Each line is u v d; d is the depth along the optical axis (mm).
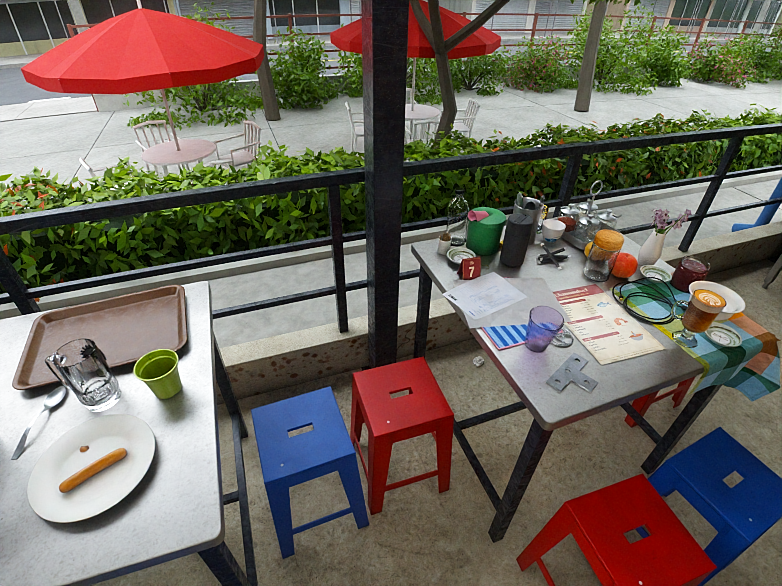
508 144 3447
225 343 2128
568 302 1231
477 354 2089
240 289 2484
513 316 1173
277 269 2652
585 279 1326
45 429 863
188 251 2631
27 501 741
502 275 1336
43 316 1118
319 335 1865
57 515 708
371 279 1586
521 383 988
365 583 1293
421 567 1332
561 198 1881
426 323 1665
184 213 2619
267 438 1197
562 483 1561
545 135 3769
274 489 1122
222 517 745
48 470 778
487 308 1198
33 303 1340
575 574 1315
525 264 1388
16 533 696
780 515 1023
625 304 1225
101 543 691
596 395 962
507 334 1116
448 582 1298
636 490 1084
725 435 1215
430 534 1414
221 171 2937
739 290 2545
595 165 3272
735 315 1192
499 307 1202
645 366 1034
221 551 806
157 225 2390
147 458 801
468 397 1878
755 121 4612
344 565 1333
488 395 1888
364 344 1918
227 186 1345
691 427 1757
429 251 1442
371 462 1308
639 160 3508
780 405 1846
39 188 2395
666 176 3665
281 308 2352
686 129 3708
